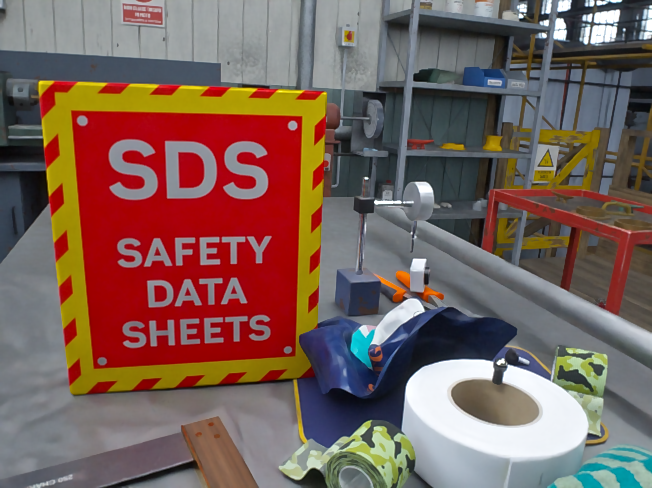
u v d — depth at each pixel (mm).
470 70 3215
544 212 1897
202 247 519
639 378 632
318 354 529
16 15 2571
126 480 414
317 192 529
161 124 479
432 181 3576
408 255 1084
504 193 2110
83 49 2709
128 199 491
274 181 517
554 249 4520
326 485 431
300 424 504
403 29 3218
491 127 3605
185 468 440
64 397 528
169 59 2852
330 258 1035
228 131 494
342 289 782
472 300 857
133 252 506
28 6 2577
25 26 2599
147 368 541
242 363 564
